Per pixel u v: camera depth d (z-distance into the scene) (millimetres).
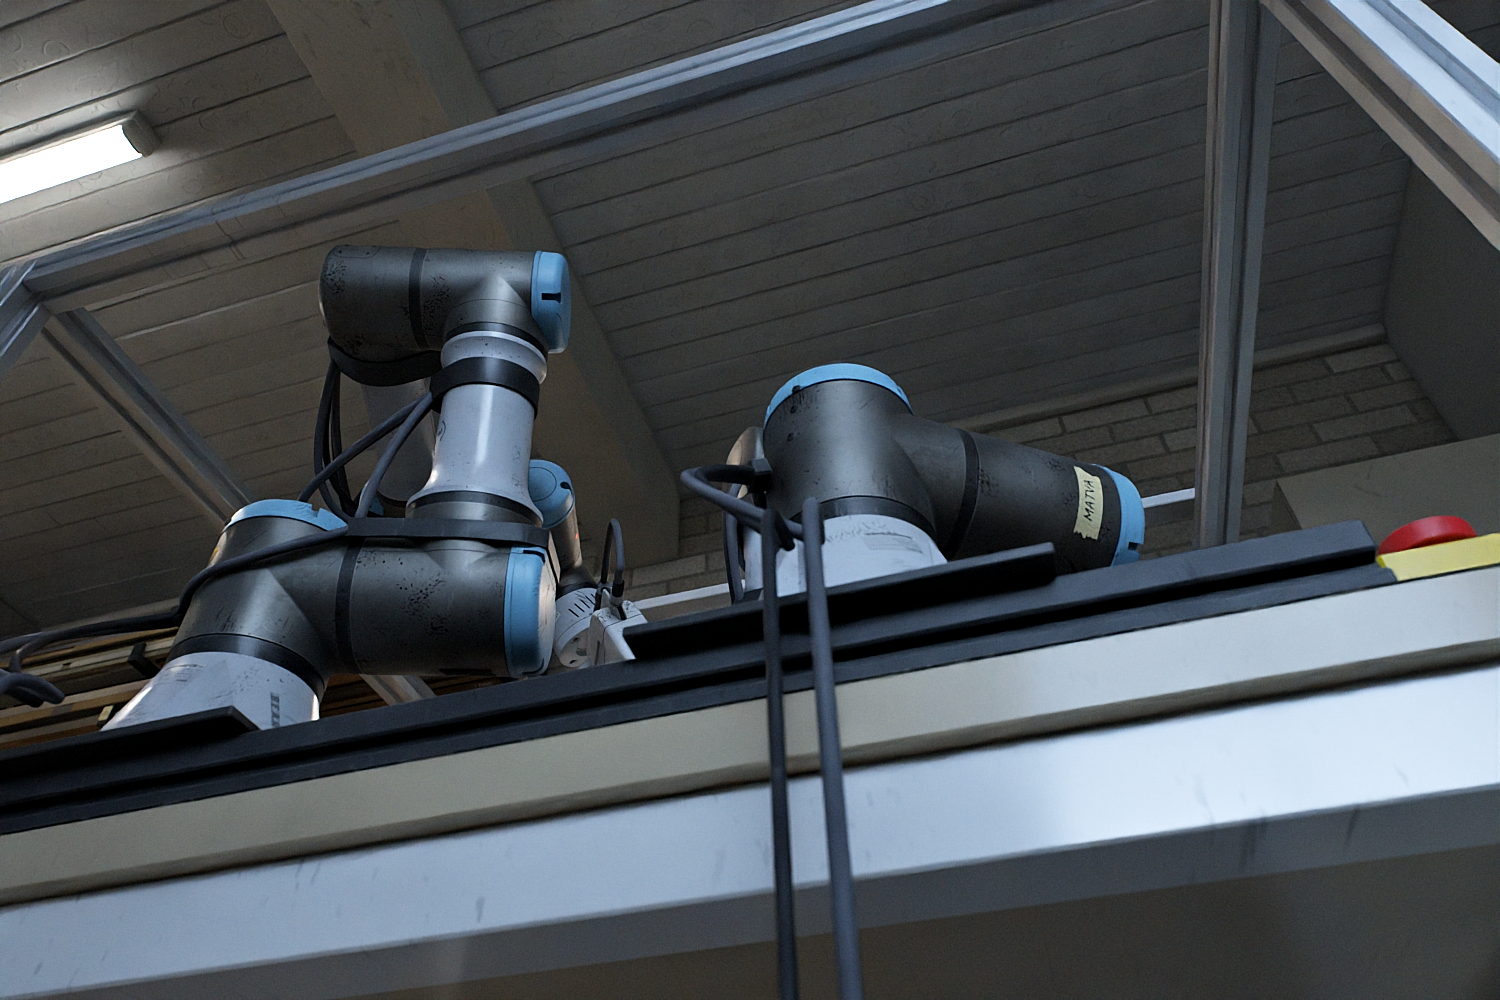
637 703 440
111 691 2774
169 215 2406
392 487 859
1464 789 317
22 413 2826
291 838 420
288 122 2249
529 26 2113
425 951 390
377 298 736
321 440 795
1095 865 348
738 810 382
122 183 2349
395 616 624
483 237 2153
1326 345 2694
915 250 2510
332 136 2275
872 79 2206
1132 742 356
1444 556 420
